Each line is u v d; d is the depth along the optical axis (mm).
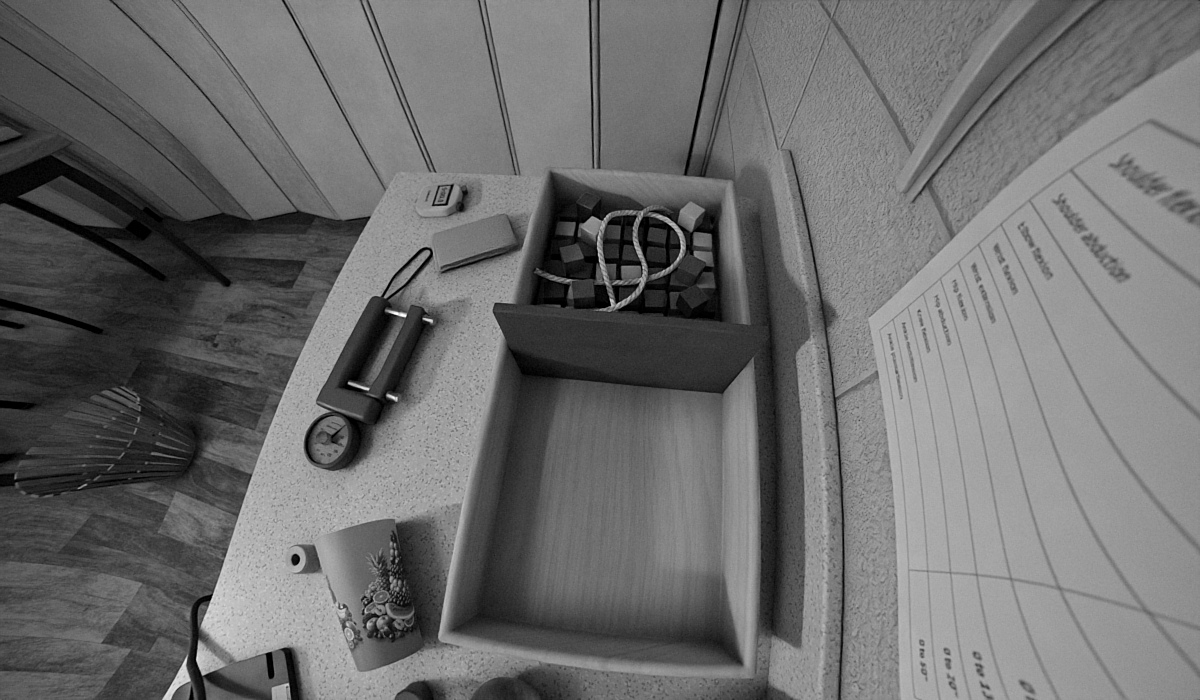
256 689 292
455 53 935
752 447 327
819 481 303
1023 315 145
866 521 254
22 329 1444
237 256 1585
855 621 235
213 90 1041
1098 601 109
